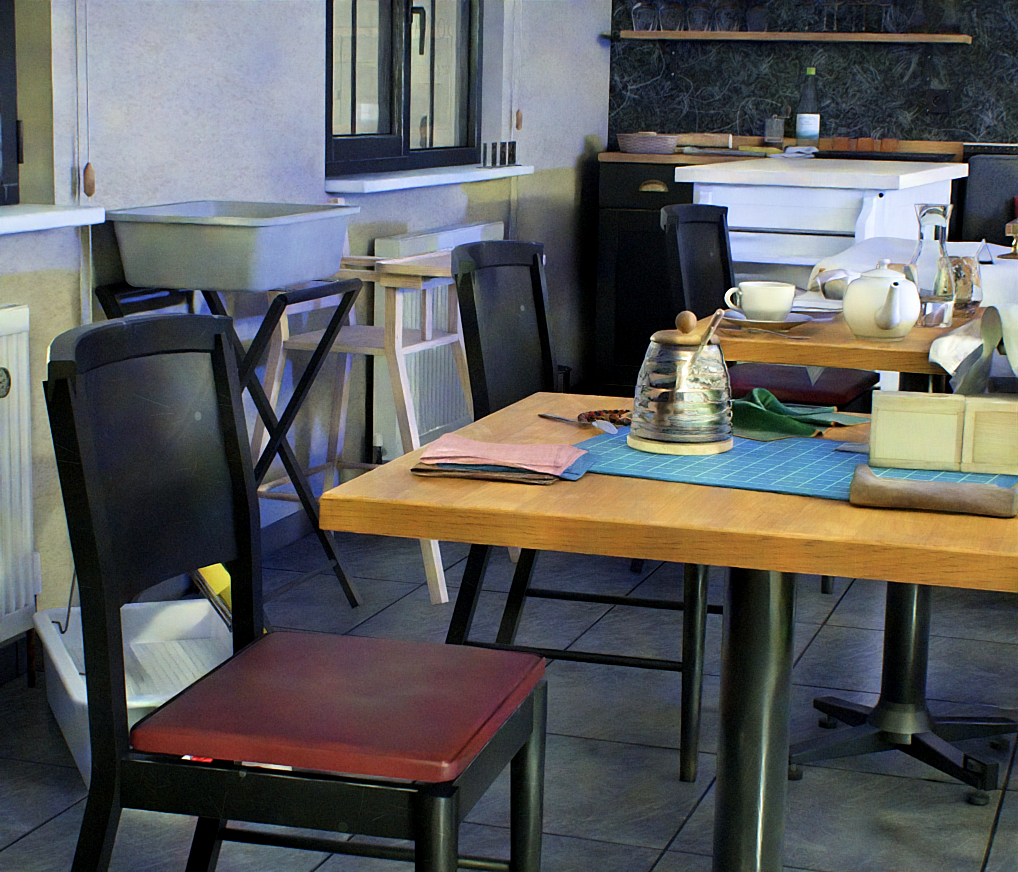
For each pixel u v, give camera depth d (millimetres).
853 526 1779
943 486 1862
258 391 4433
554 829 3149
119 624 2125
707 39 7148
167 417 2391
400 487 1909
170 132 4308
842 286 3596
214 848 2571
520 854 2463
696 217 4951
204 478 2441
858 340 3121
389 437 5451
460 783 2107
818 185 5388
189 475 2419
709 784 3371
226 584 3334
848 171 5486
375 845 2523
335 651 2399
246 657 2374
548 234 6948
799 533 1747
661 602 3760
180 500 2404
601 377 7240
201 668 3625
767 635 2096
